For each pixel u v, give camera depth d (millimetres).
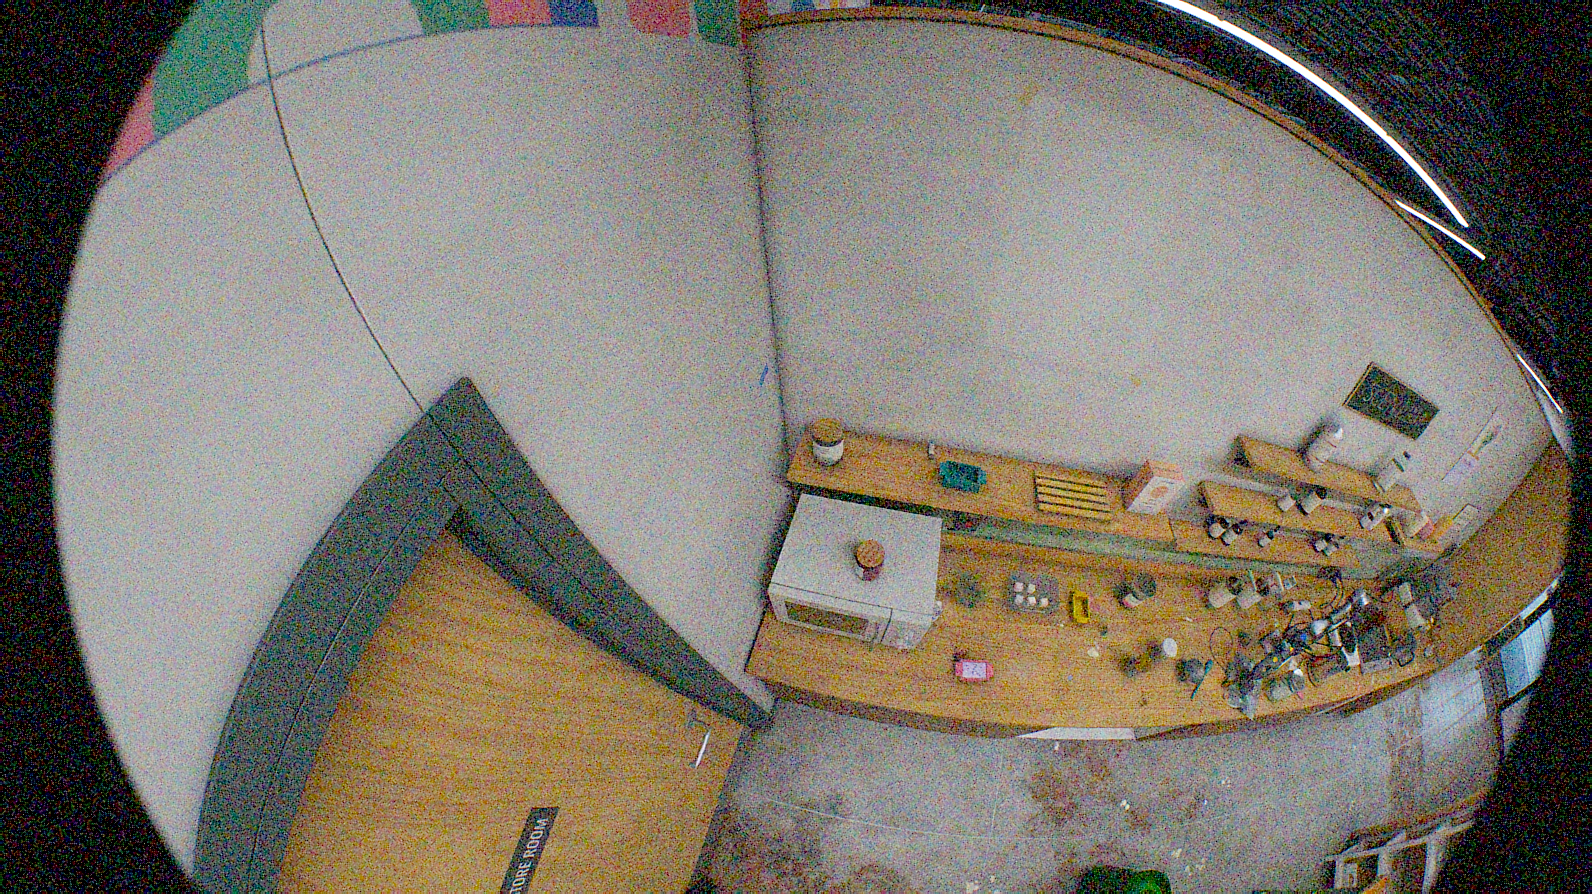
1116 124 436
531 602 425
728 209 620
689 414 641
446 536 302
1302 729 1026
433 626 280
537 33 189
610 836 566
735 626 1030
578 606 409
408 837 174
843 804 1445
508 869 294
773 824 1382
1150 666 929
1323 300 418
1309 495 702
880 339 908
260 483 97
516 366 303
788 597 1060
